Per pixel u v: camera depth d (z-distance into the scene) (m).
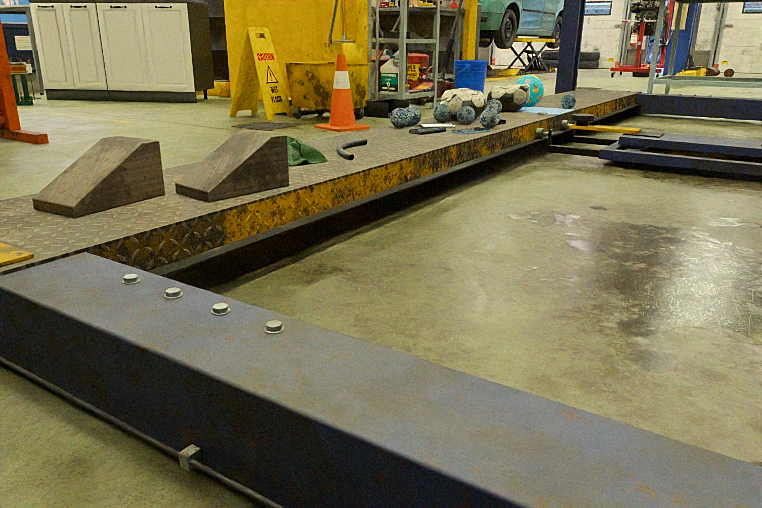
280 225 1.505
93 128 3.769
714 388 0.988
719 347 1.122
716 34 12.389
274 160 1.501
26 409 0.912
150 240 1.192
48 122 4.014
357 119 4.348
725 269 1.514
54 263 1.023
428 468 0.546
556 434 0.590
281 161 1.519
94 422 0.883
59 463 0.797
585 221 1.910
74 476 0.773
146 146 1.380
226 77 6.043
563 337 1.154
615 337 1.156
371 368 0.706
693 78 5.396
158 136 3.487
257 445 0.677
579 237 1.752
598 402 0.946
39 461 0.800
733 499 0.508
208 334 0.783
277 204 1.481
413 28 7.648
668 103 4.573
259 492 0.699
